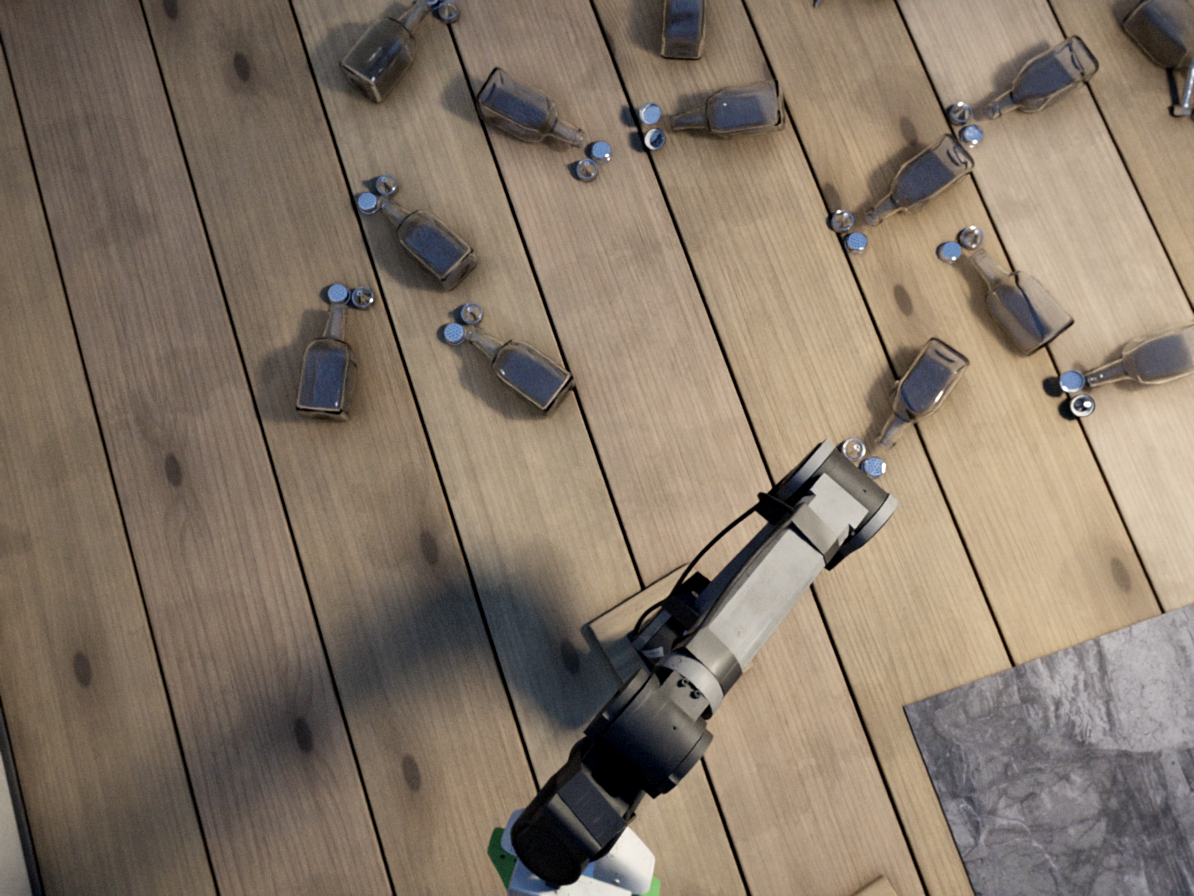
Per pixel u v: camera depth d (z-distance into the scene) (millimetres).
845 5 1322
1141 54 1304
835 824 1138
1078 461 1209
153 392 1239
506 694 1173
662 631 1016
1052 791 1138
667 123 1295
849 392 1228
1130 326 1239
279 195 1284
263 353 1247
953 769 1144
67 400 1240
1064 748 1147
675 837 1138
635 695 696
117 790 1156
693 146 1288
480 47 1318
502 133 1296
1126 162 1279
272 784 1154
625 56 1312
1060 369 1230
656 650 1018
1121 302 1244
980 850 1128
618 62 1311
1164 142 1282
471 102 1304
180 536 1207
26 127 1306
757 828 1139
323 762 1158
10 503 1218
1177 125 1286
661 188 1293
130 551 1210
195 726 1167
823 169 1281
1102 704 1155
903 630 1176
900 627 1176
